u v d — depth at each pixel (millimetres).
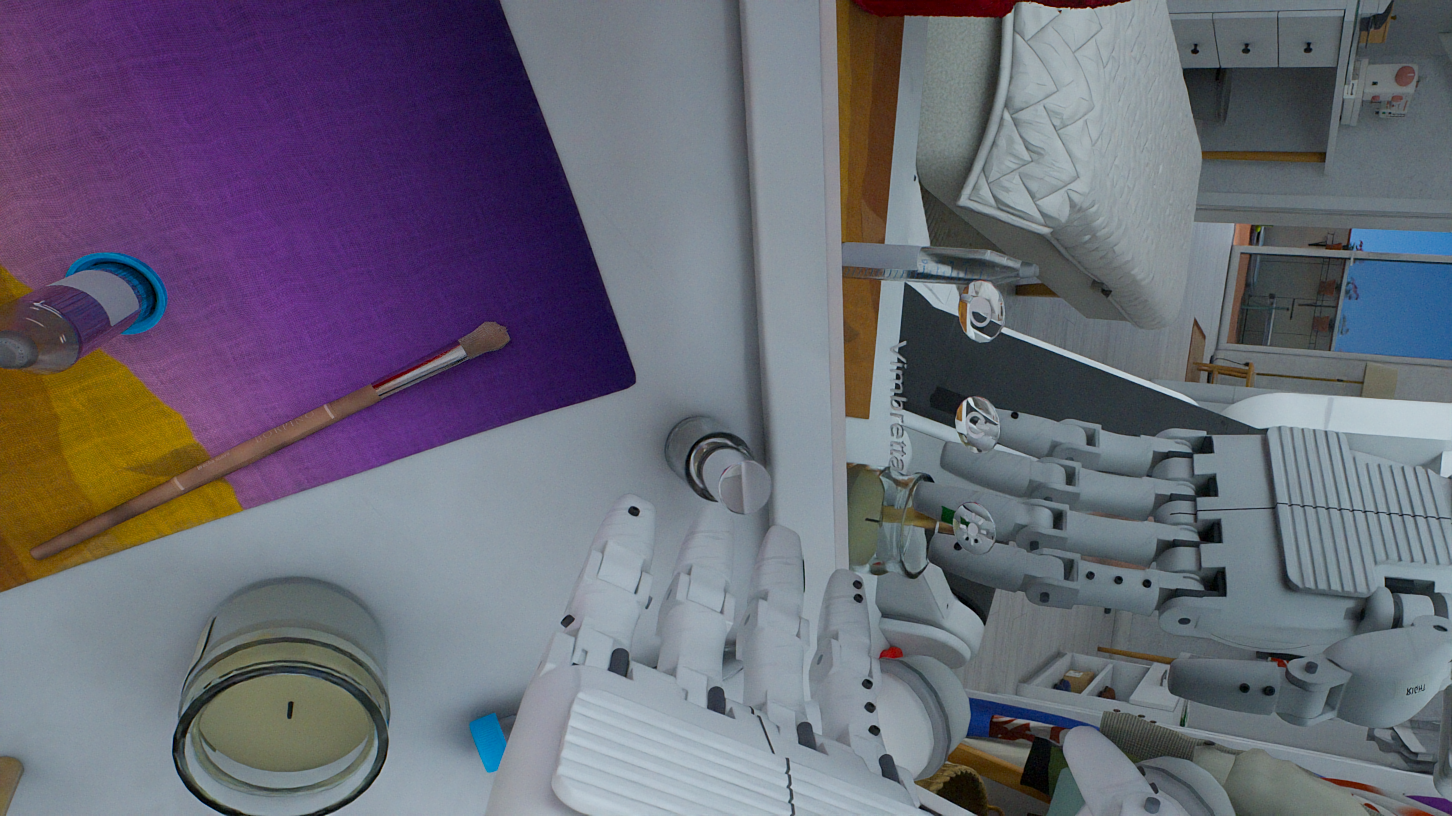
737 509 330
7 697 298
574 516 362
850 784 172
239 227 282
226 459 297
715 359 366
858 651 247
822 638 249
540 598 368
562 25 303
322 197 289
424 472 332
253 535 314
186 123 268
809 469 388
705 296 355
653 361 355
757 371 376
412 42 286
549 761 142
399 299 308
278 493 312
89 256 261
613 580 209
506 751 154
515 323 327
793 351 366
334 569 329
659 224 338
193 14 260
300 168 284
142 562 302
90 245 268
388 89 287
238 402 298
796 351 367
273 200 284
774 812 153
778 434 376
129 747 319
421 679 357
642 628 392
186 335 286
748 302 364
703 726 169
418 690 358
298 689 297
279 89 275
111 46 255
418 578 343
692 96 328
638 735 149
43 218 261
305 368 303
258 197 282
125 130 262
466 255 313
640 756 145
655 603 391
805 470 387
